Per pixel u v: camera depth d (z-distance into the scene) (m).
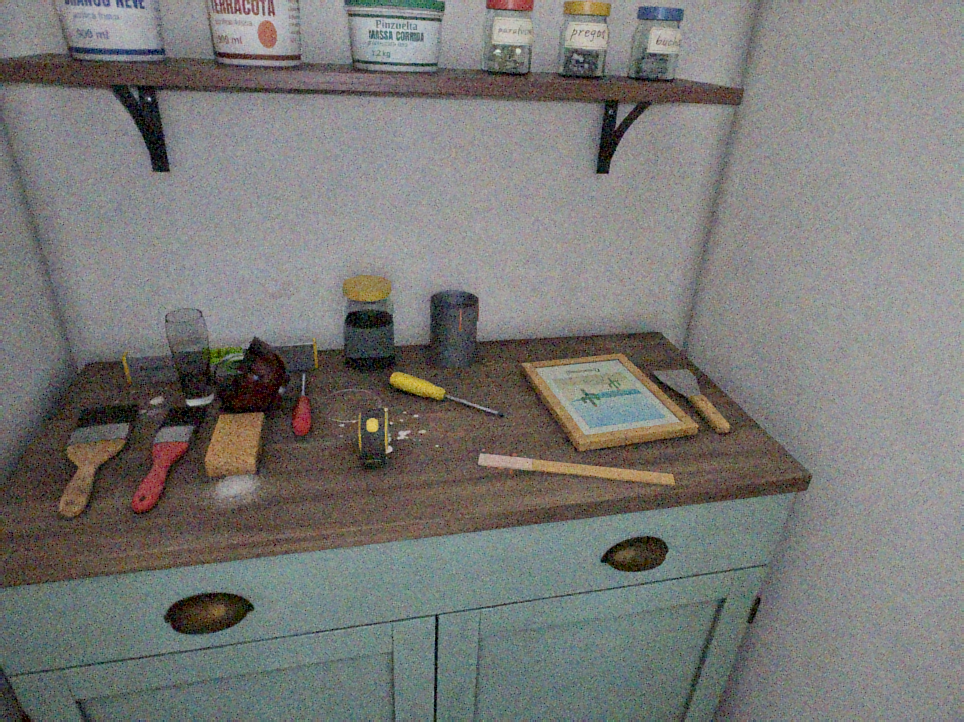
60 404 0.940
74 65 0.701
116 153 0.926
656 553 0.868
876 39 0.808
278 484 0.804
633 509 0.831
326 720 0.925
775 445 0.940
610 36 1.002
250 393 0.882
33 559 0.673
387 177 1.030
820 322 0.937
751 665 1.155
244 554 0.723
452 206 1.077
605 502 0.813
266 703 0.878
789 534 1.033
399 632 0.856
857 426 0.880
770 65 1.009
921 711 0.801
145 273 1.017
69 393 0.968
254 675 0.846
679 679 1.085
